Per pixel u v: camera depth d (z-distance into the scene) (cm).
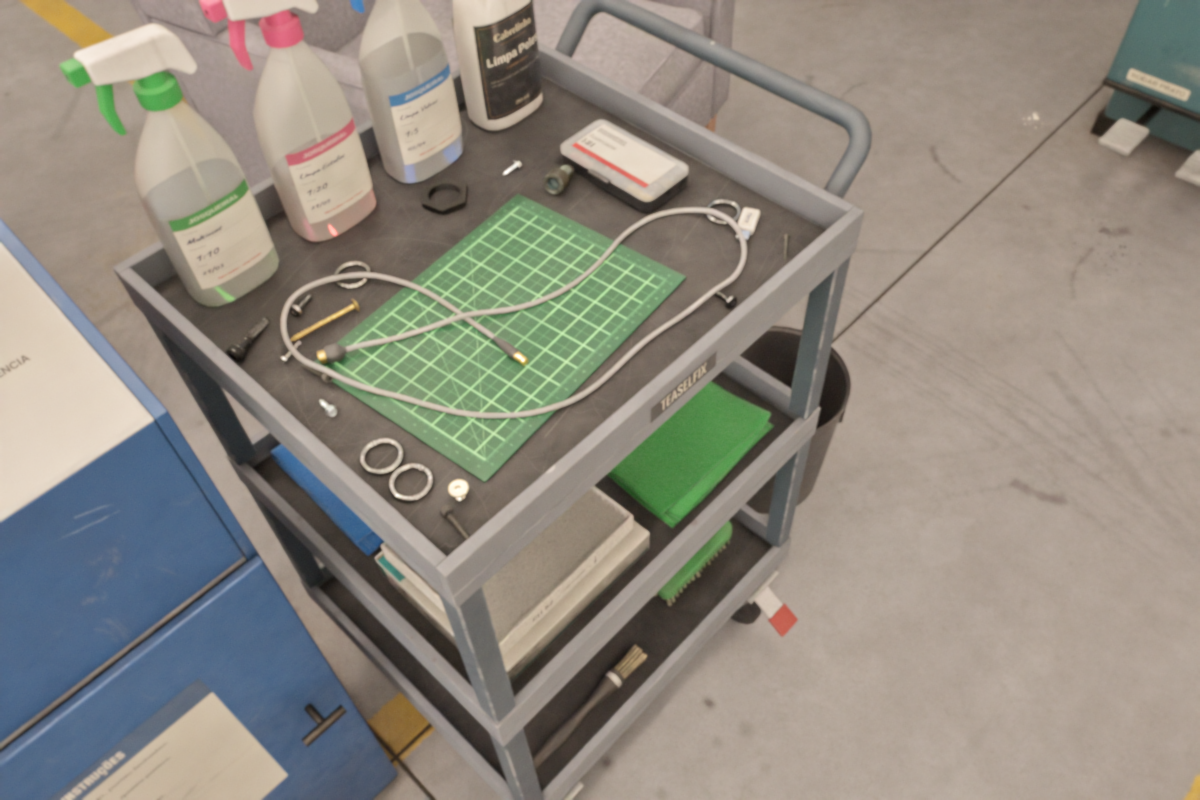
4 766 82.7
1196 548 169.7
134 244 228.2
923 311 206.5
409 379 89.3
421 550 74.5
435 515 80.4
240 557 92.9
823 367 114.6
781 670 158.3
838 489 179.5
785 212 102.2
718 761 149.7
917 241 219.9
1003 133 242.9
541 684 100.7
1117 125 216.8
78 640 83.1
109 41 78.1
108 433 75.0
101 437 74.7
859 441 186.1
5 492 71.6
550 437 85.0
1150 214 222.7
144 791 99.1
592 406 87.0
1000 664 157.8
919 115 248.7
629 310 93.8
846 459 183.6
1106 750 148.9
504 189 106.1
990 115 247.6
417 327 93.4
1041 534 172.3
